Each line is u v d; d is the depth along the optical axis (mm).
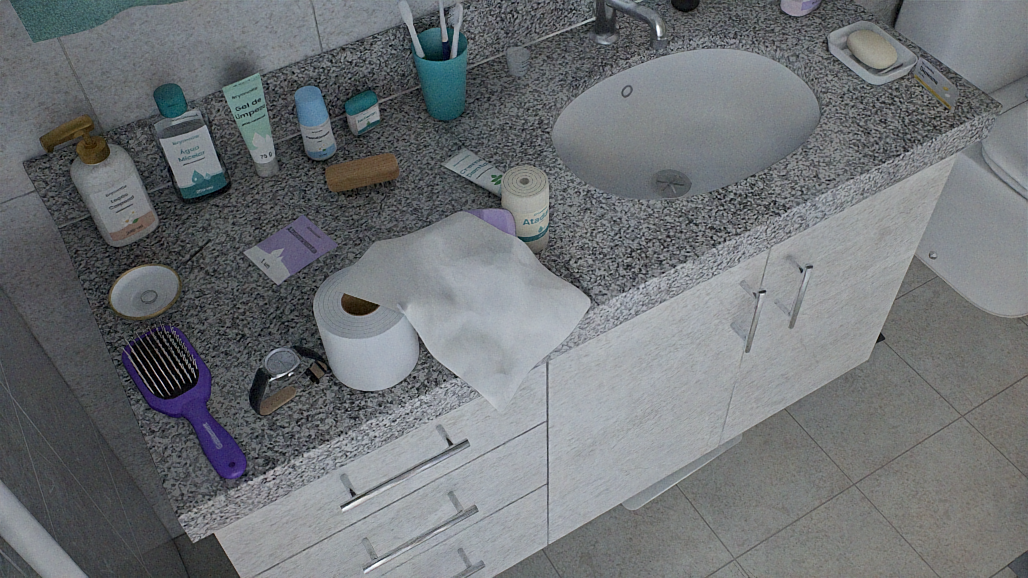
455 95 1341
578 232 1234
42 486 980
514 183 1150
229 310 1167
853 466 1965
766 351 1572
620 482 1619
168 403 1071
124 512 1438
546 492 1490
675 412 1544
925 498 1917
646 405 1469
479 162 1306
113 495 1411
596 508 1641
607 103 1496
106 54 1161
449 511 1360
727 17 1512
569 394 1314
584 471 1512
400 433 1113
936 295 2237
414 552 1389
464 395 1131
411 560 1401
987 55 1946
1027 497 1913
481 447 1284
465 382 1113
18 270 1299
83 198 1170
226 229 1252
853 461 1972
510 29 1443
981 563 1831
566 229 1238
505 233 1116
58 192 1227
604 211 1256
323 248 1221
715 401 1600
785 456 1983
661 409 1508
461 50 1338
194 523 1019
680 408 1544
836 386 2087
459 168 1304
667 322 1324
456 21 1242
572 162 1489
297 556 1222
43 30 1013
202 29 1205
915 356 2131
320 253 1217
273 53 1281
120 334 1148
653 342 1342
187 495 1013
